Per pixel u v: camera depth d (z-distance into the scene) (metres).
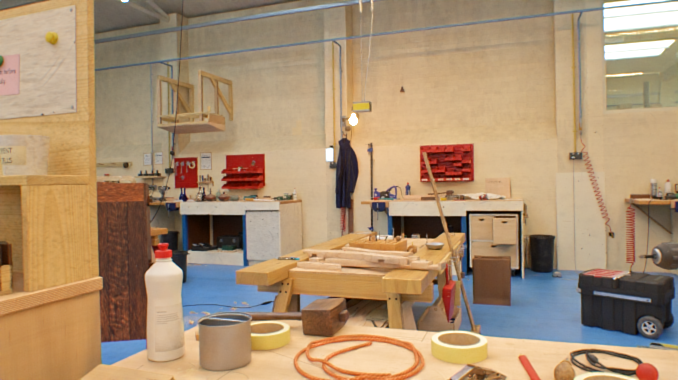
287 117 7.598
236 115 7.900
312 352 0.950
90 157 0.944
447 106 6.781
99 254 2.710
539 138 6.126
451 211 5.759
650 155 5.705
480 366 0.811
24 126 0.999
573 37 5.936
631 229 5.345
